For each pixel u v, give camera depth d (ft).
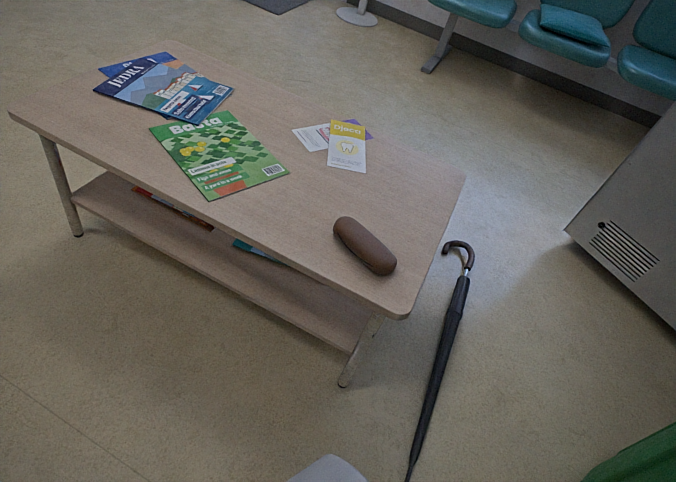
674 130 4.321
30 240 4.055
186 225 3.906
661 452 2.721
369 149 3.740
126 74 3.688
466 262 5.109
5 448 2.915
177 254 3.667
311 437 3.385
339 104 7.002
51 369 3.319
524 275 5.168
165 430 3.198
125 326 3.679
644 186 4.675
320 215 3.044
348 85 7.515
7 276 3.761
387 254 2.754
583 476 3.637
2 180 4.471
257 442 3.276
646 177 4.637
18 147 4.838
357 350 3.240
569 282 5.254
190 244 3.769
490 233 5.572
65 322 3.592
